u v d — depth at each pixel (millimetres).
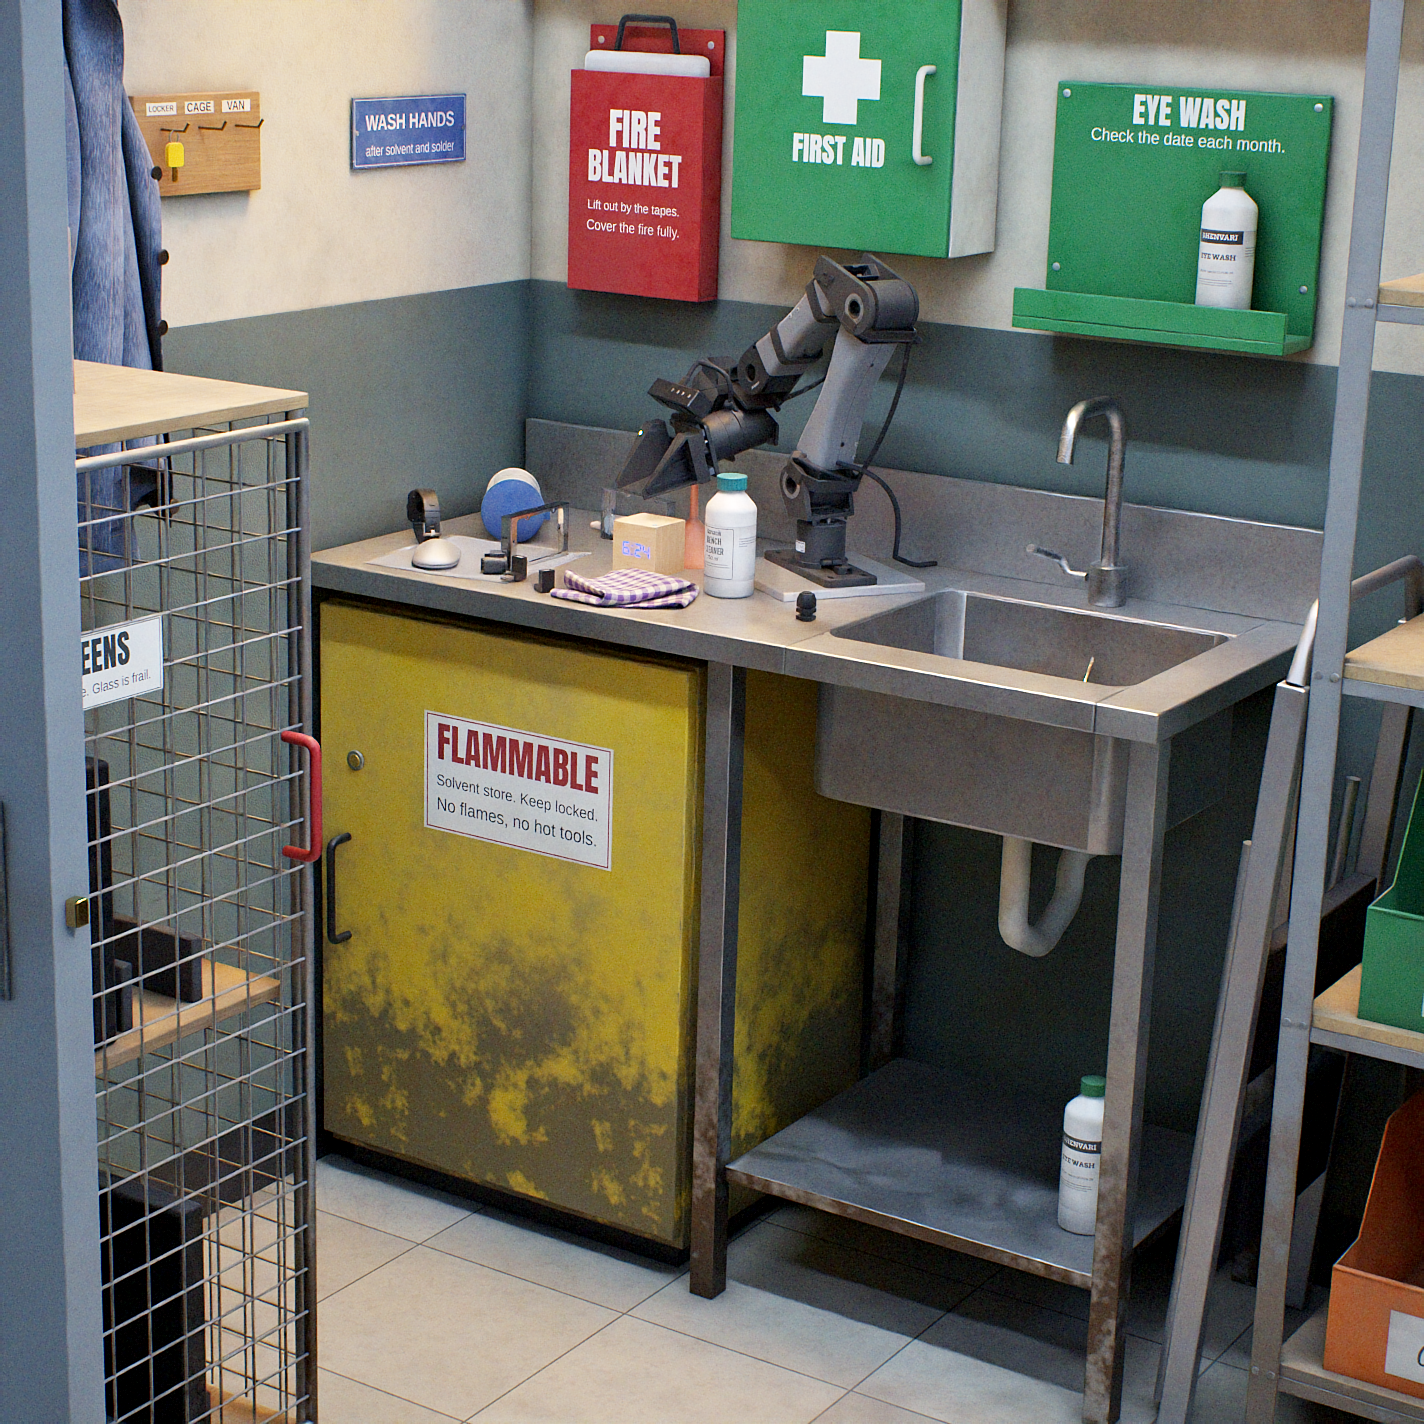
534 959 3628
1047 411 3616
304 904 2858
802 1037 3800
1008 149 3569
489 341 3965
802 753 3668
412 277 3796
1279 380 3435
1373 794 3394
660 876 3488
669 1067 3543
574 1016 3611
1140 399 3542
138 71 3303
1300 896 3072
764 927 3660
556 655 3505
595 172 3854
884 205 3525
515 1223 3773
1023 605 3550
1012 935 3460
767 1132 3762
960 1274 3667
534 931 3618
